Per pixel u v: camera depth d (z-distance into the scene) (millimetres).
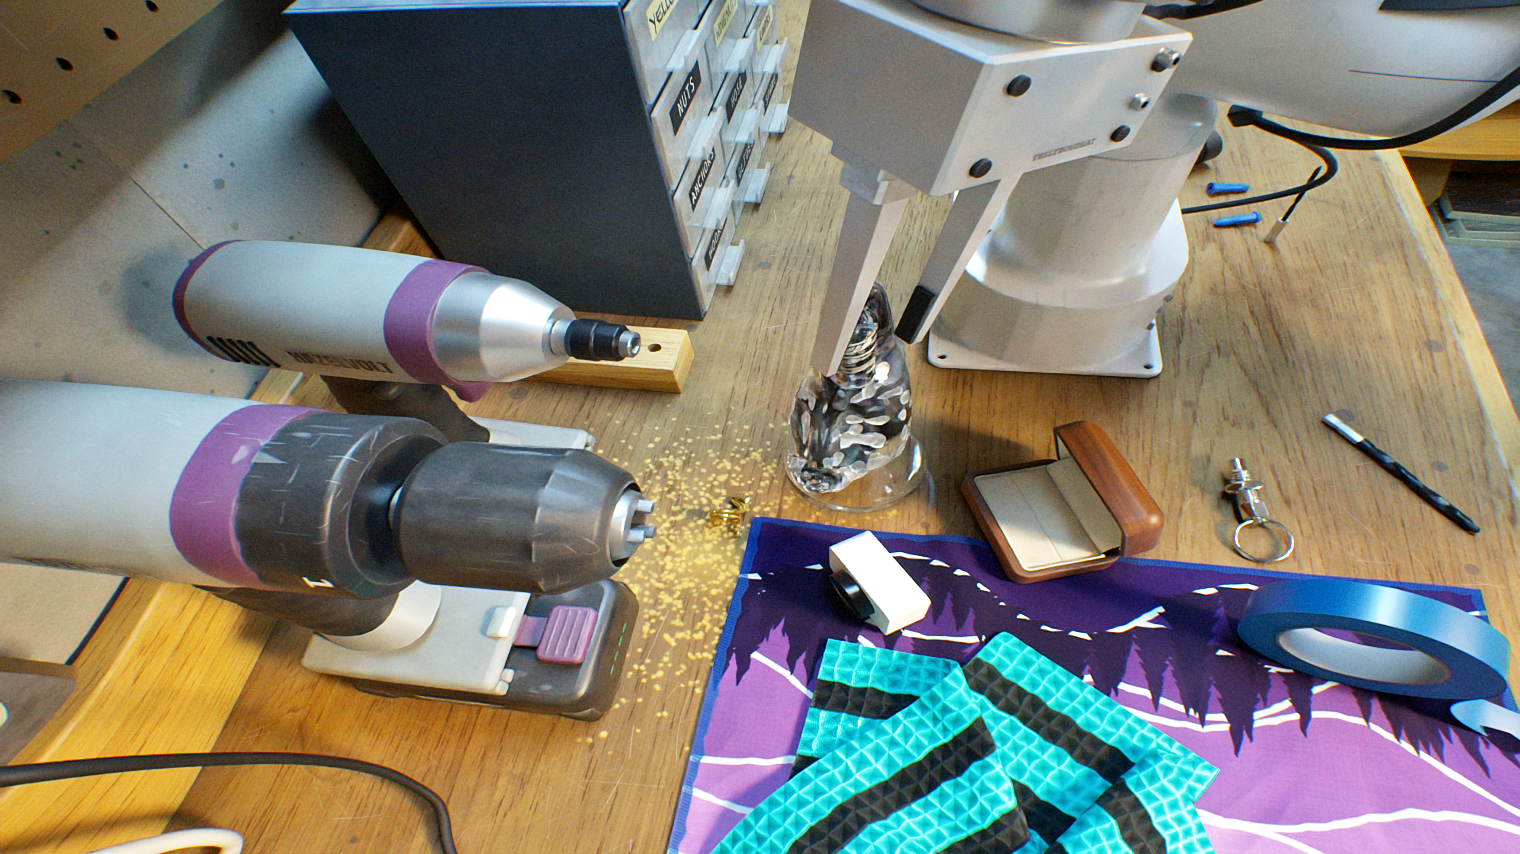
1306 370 484
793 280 556
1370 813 335
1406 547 410
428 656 341
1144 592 404
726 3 473
